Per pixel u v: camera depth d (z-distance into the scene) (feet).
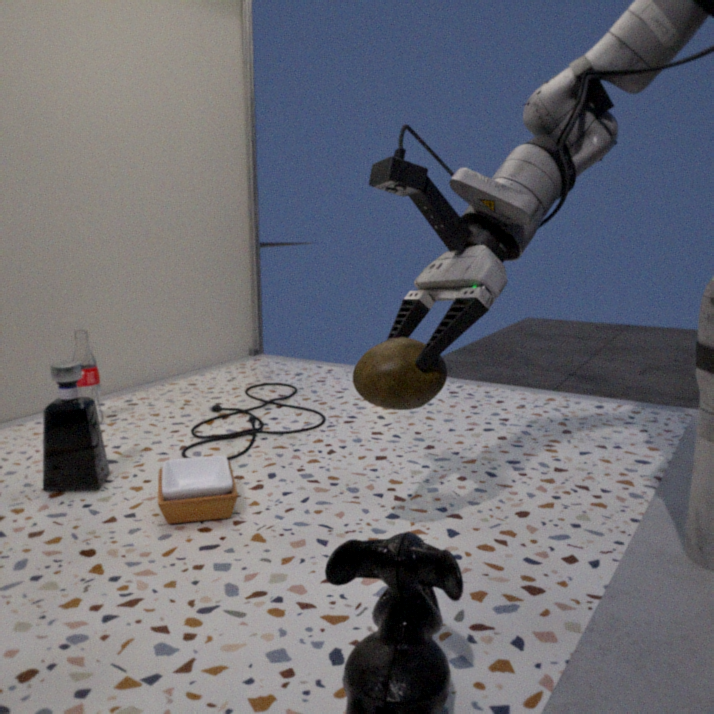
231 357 5.963
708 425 2.355
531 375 16.151
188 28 5.159
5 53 3.985
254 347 6.187
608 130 2.388
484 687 1.822
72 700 1.773
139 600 2.254
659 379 15.633
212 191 5.564
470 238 2.284
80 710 1.737
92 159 4.581
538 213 2.314
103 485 3.224
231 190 5.749
